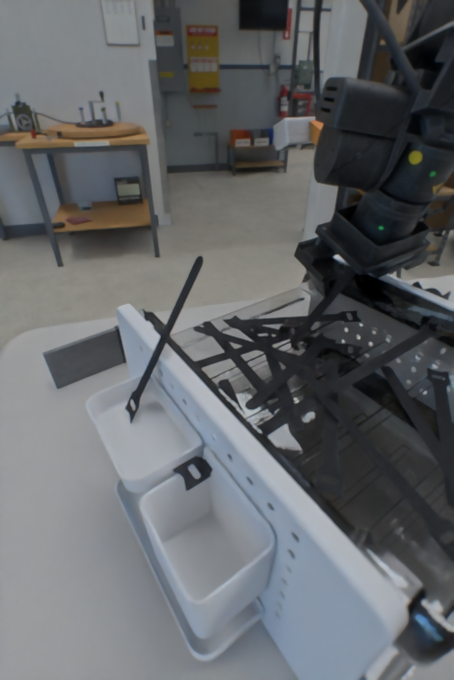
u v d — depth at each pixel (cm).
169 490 25.5
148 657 28.4
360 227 34.3
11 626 30.0
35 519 37.3
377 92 25.1
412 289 37.5
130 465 26.9
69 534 36.1
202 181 470.5
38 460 43.1
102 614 30.7
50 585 32.5
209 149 500.5
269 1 423.0
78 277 245.1
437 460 26.9
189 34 427.1
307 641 22.8
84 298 221.9
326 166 28.9
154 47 257.8
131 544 35.3
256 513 21.6
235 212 362.8
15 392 52.3
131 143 223.1
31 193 292.0
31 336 63.6
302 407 31.2
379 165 27.8
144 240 300.6
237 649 28.8
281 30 441.6
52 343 62.0
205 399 24.7
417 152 27.7
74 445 44.8
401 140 26.8
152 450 28.0
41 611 30.9
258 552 23.6
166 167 304.8
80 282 239.2
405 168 28.8
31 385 53.5
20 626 30.0
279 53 460.3
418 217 32.1
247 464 21.0
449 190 231.0
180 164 507.4
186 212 362.8
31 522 37.1
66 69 253.2
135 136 233.6
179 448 28.2
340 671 20.1
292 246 289.9
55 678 27.4
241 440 21.9
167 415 30.9
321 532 17.5
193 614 20.5
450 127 26.7
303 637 23.1
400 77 26.6
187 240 300.6
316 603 19.6
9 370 56.3
